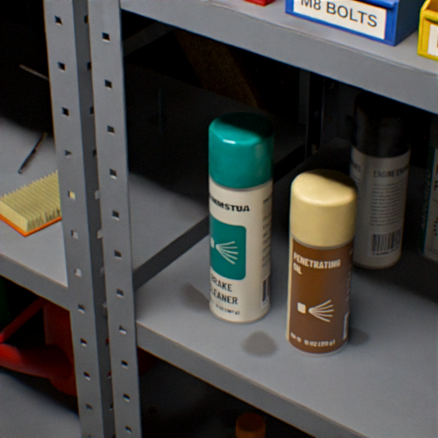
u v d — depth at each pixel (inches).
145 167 61.58
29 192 58.65
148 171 61.26
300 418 47.55
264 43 40.20
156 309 52.09
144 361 71.25
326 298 47.83
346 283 48.00
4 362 64.45
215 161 47.46
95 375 54.87
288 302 49.17
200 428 68.05
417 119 66.46
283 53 39.89
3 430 67.91
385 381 48.21
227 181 47.49
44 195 58.17
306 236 46.46
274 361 49.26
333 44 38.46
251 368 48.91
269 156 47.43
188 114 66.04
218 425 68.25
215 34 41.37
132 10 43.32
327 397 47.47
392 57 37.43
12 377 71.61
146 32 69.58
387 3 37.20
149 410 69.28
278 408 48.11
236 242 48.93
